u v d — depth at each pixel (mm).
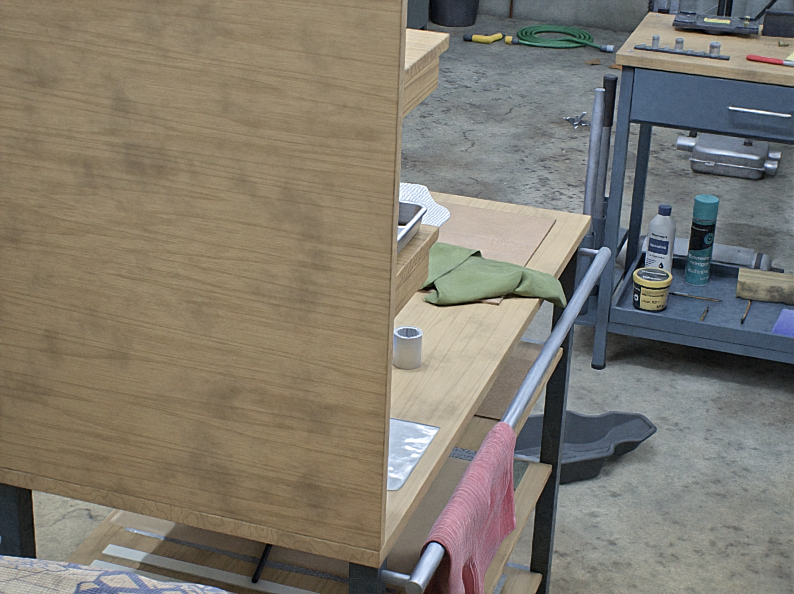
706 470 3543
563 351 2737
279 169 1558
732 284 4150
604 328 3940
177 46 1542
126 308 1685
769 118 3586
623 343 4137
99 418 1756
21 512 1893
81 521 3250
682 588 3112
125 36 1556
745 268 4114
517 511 2682
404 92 1519
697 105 3629
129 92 1580
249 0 1497
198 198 1601
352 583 1761
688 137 5534
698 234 4072
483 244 2515
